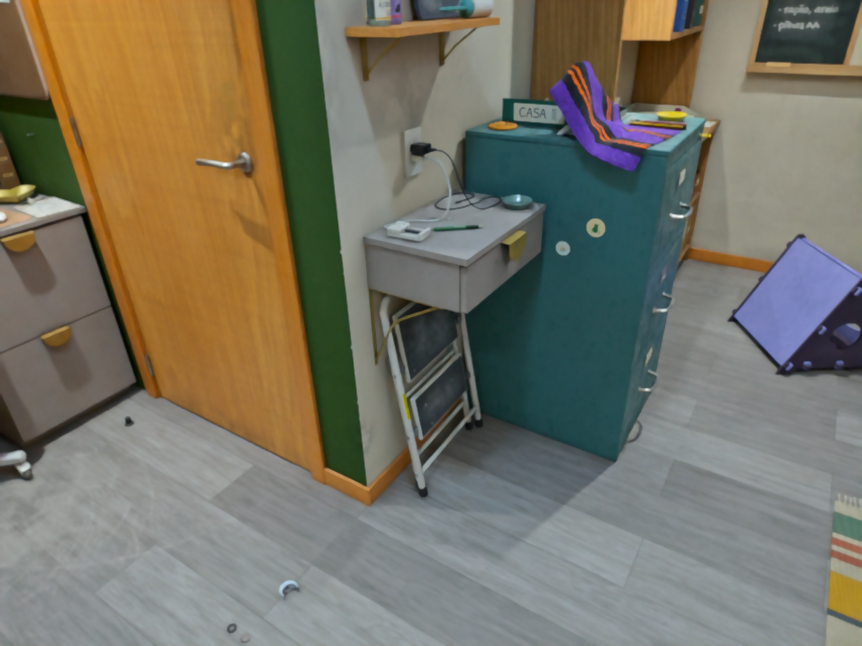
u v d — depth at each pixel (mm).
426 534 1712
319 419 1775
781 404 2193
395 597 1536
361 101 1338
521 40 1923
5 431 2121
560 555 1636
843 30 2590
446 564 1620
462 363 1964
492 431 2104
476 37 1685
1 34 1786
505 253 1497
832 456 1947
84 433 2157
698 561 1607
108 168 1827
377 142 1423
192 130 1526
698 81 2985
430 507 1801
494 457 1987
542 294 1826
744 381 2326
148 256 1922
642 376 1977
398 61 1414
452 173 1759
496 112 1899
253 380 1893
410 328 1687
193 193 1640
